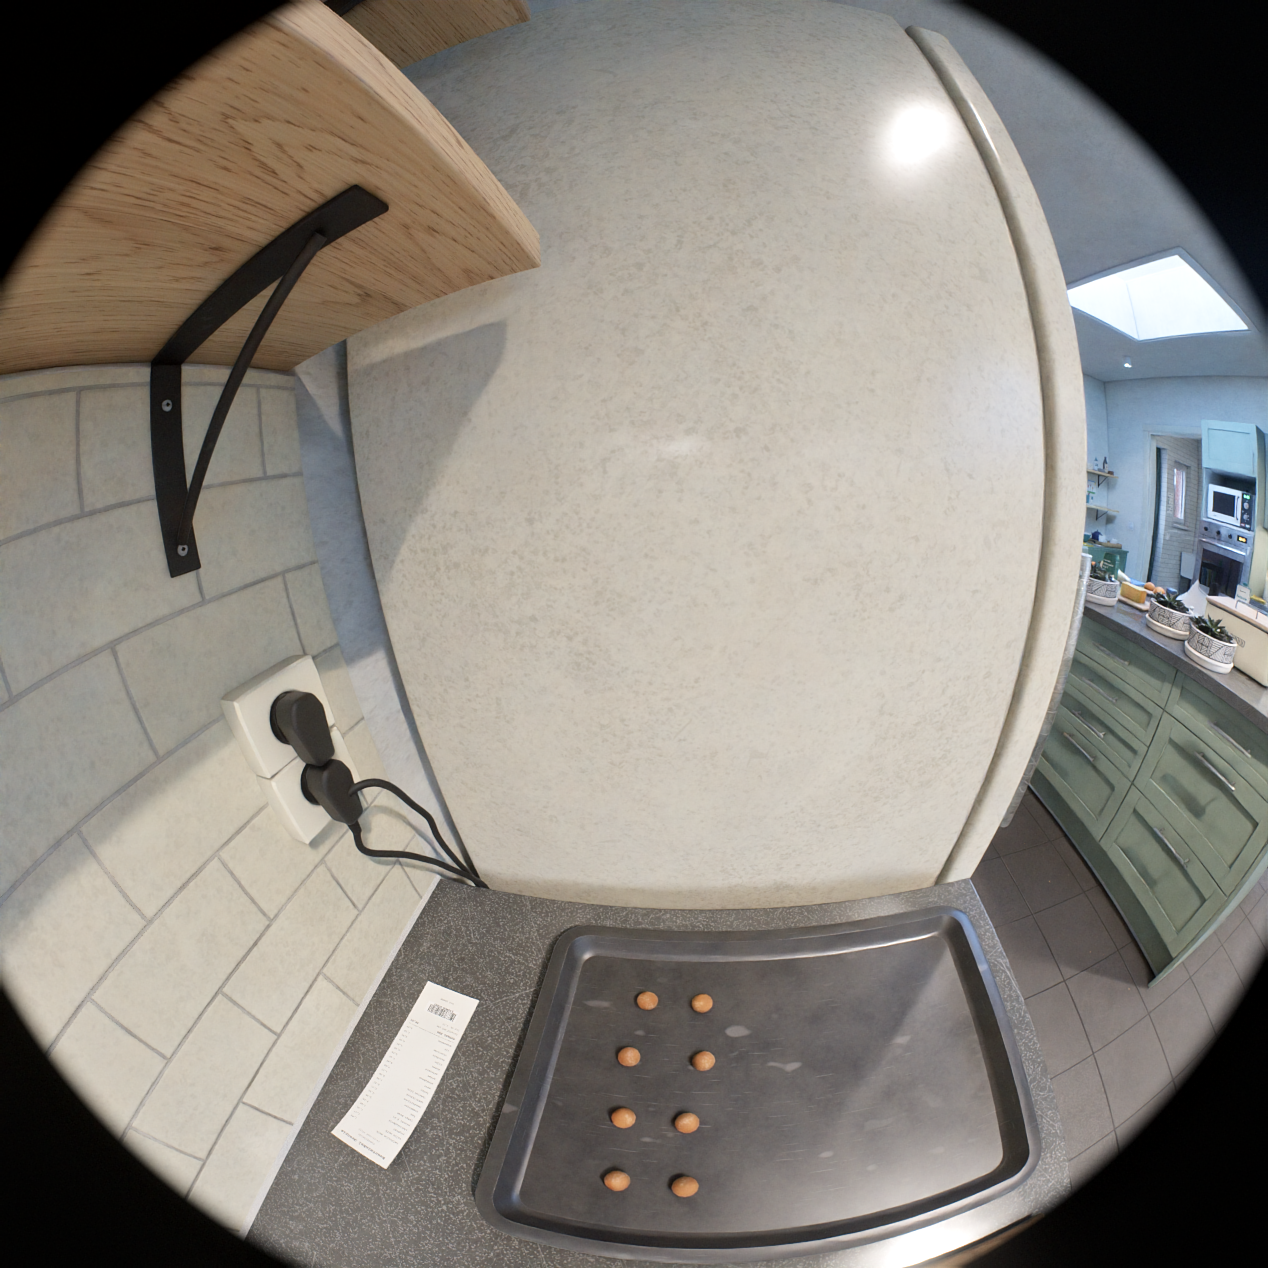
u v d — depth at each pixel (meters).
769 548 0.266
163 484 0.143
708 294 0.212
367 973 0.272
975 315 0.176
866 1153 0.106
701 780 0.340
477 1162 0.129
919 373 0.205
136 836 0.114
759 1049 0.218
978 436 0.210
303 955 0.212
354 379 0.259
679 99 0.142
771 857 0.364
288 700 0.225
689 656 0.302
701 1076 0.204
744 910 0.359
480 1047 0.232
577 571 0.292
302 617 0.278
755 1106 0.171
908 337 0.197
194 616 0.179
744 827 0.353
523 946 0.338
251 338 0.112
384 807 0.356
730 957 0.307
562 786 0.364
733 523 0.264
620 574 0.288
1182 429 1.180
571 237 0.205
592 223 0.199
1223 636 0.353
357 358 0.252
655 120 0.155
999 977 0.199
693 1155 0.139
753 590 0.278
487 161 0.179
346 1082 0.169
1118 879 0.642
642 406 0.246
